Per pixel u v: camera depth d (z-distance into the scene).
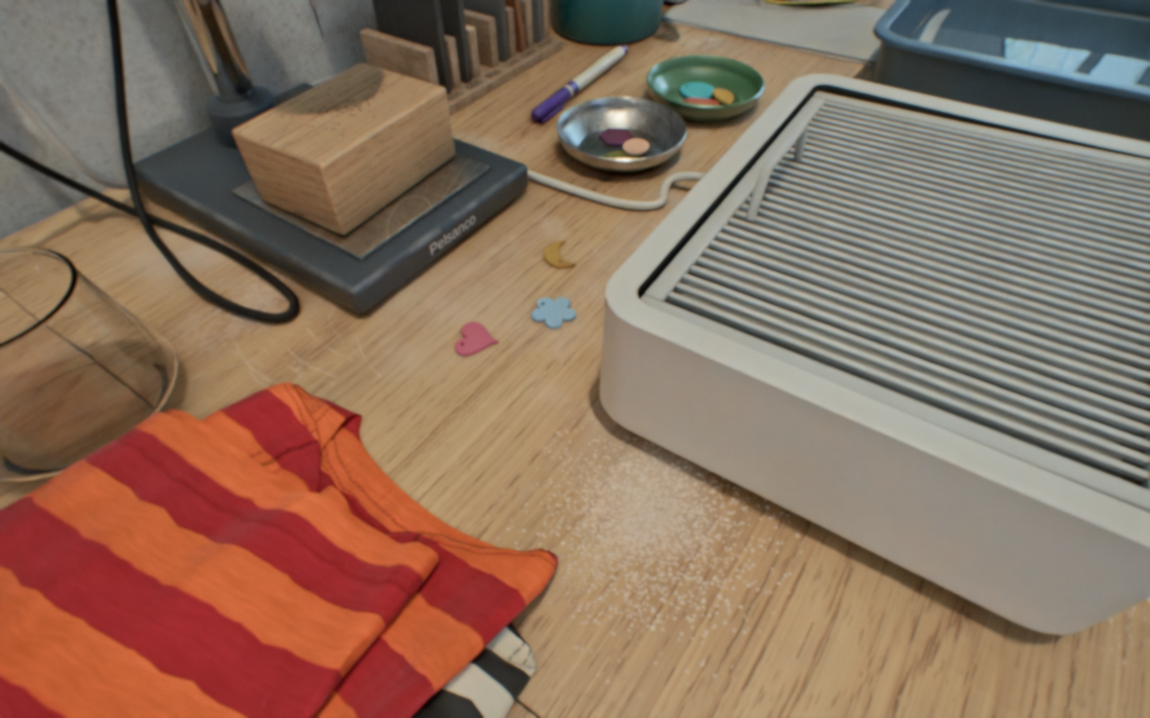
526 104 0.492
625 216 0.393
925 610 0.231
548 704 0.213
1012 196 0.279
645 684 0.216
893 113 0.329
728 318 0.232
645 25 0.557
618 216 0.393
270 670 0.192
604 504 0.262
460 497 0.265
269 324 0.336
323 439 0.282
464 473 0.273
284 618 0.206
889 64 0.454
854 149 0.310
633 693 0.214
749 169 0.304
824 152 0.307
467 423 0.291
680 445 0.257
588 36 0.556
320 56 0.541
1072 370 0.212
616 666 0.220
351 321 0.336
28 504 0.232
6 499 0.268
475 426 0.289
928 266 0.249
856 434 0.199
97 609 0.197
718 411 0.230
